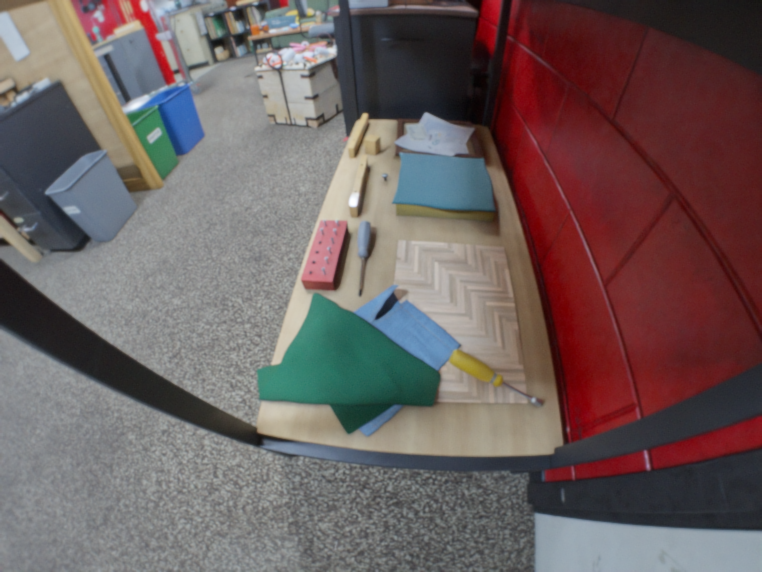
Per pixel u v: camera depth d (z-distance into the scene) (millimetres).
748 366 171
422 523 566
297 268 1006
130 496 559
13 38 604
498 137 1098
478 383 522
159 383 259
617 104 367
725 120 186
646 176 325
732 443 172
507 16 760
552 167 636
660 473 241
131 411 701
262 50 3359
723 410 157
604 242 439
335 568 507
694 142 233
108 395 724
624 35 312
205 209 1236
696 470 195
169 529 525
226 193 1298
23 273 1074
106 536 485
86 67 795
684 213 262
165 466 620
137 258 1075
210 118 1955
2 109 643
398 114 1230
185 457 640
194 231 1150
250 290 957
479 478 620
